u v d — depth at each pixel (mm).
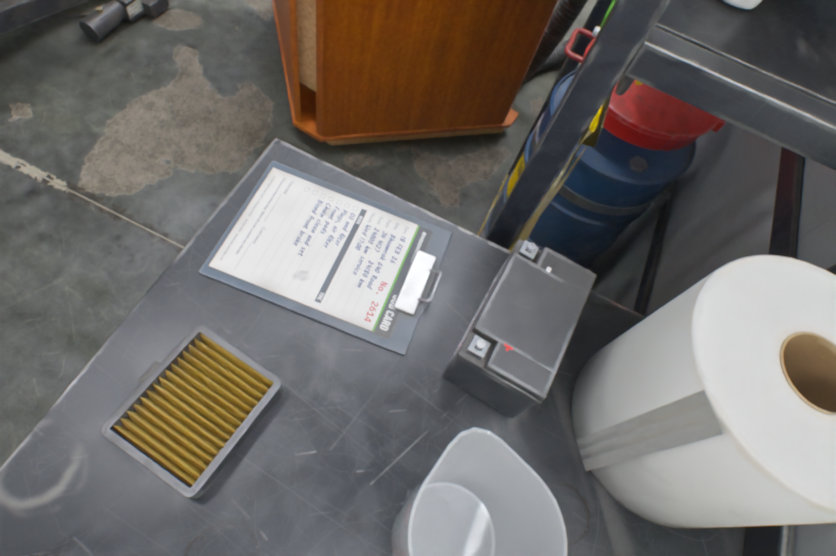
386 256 616
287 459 502
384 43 1413
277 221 613
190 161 1664
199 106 1770
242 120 1773
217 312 557
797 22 493
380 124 1695
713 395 371
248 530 470
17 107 1648
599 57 462
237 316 558
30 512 449
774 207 794
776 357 394
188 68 1838
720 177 1077
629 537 523
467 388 552
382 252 618
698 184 1175
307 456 507
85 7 1887
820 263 656
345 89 1526
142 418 488
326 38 1355
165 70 1816
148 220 1546
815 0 517
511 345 495
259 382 525
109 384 506
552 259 549
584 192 1217
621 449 478
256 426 511
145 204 1568
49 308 1383
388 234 631
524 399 501
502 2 1386
